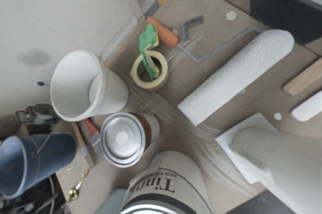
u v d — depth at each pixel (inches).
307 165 3.53
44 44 34.55
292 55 7.83
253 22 8.80
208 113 7.44
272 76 8.10
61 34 35.41
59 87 9.33
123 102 11.29
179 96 10.27
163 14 11.57
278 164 4.38
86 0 33.07
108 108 9.41
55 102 8.71
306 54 7.59
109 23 42.48
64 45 38.30
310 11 6.18
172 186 5.18
